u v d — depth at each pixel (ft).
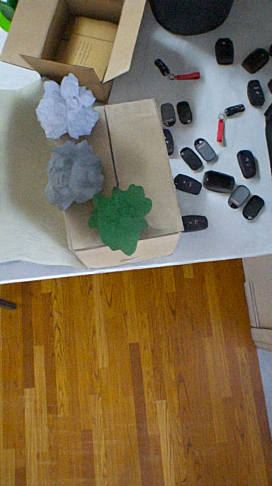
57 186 1.449
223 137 2.423
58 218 2.101
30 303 5.123
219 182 2.344
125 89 2.509
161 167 1.661
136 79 2.528
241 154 2.387
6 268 2.217
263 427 4.746
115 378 4.891
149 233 1.592
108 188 1.643
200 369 4.917
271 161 2.296
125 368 4.921
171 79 2.511
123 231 1.350
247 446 4.693
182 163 2.378
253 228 2.275
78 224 1.600
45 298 5.139
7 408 4.801
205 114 2.463
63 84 1.449
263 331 4.481
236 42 2.600
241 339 5.008
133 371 4.912
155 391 4.852
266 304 4.410
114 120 1.723
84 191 1.418
